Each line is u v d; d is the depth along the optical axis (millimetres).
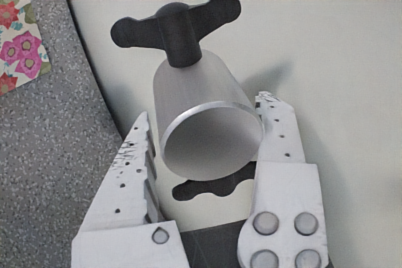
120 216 69
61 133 218
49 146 207
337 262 195
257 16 141
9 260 152
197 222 286
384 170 136
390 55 105
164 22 79
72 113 229
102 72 253
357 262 181
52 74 212
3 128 170
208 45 170
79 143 233
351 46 118
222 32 159
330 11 115
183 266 52
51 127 210
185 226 307
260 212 57
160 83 96
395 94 113
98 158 248
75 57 233
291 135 91
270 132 93
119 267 51
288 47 140
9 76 174
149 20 81
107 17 210
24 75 187
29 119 192
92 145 244
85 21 231
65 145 220
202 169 91
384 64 110
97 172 245
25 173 184
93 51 246
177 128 76
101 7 208
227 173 95
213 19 84
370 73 118
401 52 100
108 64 241
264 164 68
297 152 84
